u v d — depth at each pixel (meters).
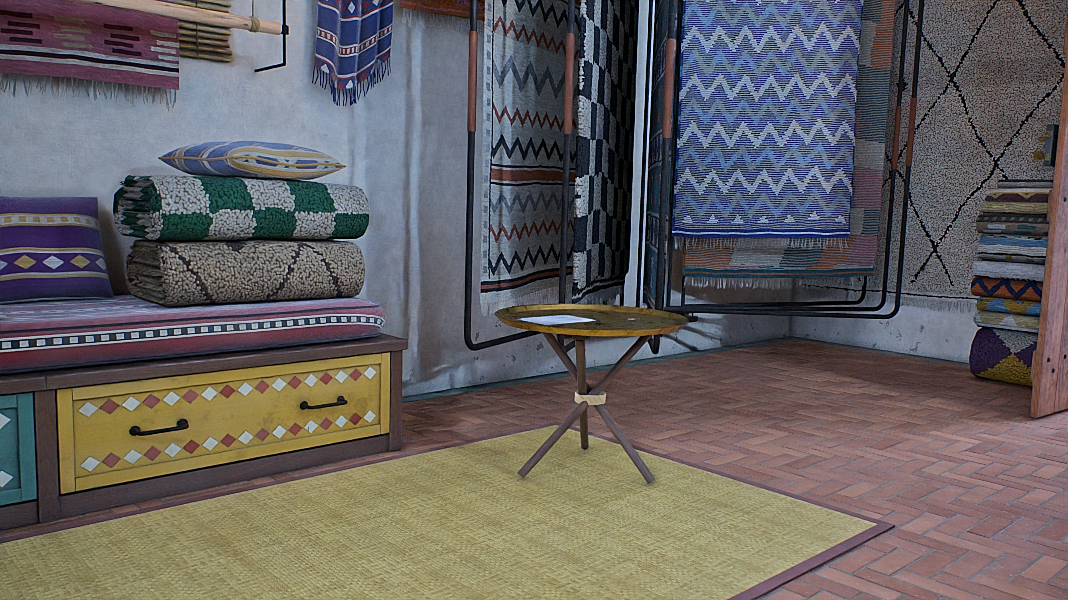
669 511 2.025
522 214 2.907
